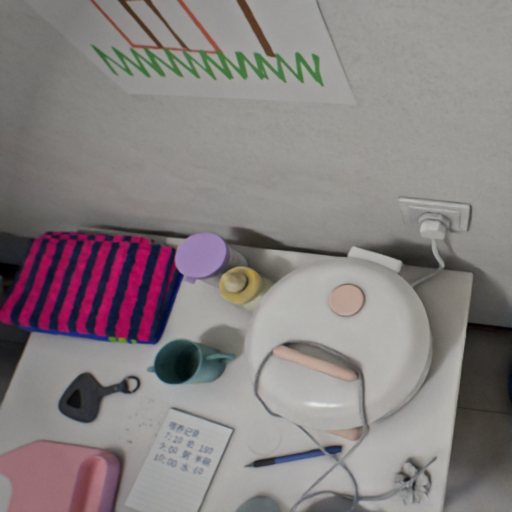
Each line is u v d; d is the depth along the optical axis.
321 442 0.646
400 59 0.308
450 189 0.496
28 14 0.303
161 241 0.763
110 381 0.680
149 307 0.696
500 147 0.401
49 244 0.713
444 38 0.284
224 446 0.639
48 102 0.418
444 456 0.637
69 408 0.653
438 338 0.697
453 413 0.658
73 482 0.626
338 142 0.428
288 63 0.325
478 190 0.490
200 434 0.645
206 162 0.507
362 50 0.304
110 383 0.679
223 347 0.697
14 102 0.425
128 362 0.690
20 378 0.683
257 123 0.412
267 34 0.299
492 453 1.294
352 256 0.561
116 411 0.664
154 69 0.350
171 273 0.725
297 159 0.473
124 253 0.706
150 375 0.683
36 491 0.622
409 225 0.602
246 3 0.274
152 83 0.368
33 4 0.292
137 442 0.648
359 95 0.353
